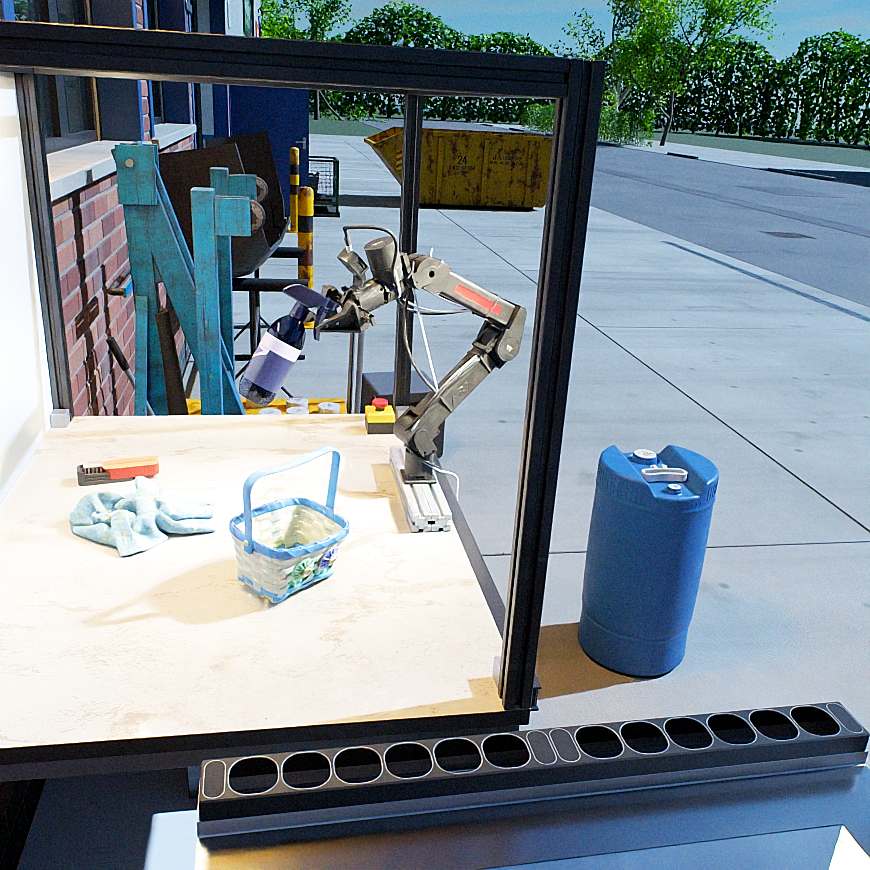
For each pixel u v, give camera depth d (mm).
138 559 1541
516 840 918
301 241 6194
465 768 1013
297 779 975
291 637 1344
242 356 5556
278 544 1539
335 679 1253
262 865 872
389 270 1598
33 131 1890
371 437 2153
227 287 3045
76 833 1713
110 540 1569
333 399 4028
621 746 1003
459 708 1207
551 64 897
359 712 1189
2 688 1197
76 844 1688
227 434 2121
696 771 1005
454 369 1805
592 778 977
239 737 1147
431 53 873
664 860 915
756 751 1012
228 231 2322
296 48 851
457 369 1799
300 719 1169
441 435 4070
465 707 1210
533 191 14210
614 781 986
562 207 955
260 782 966
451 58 878
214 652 1298
